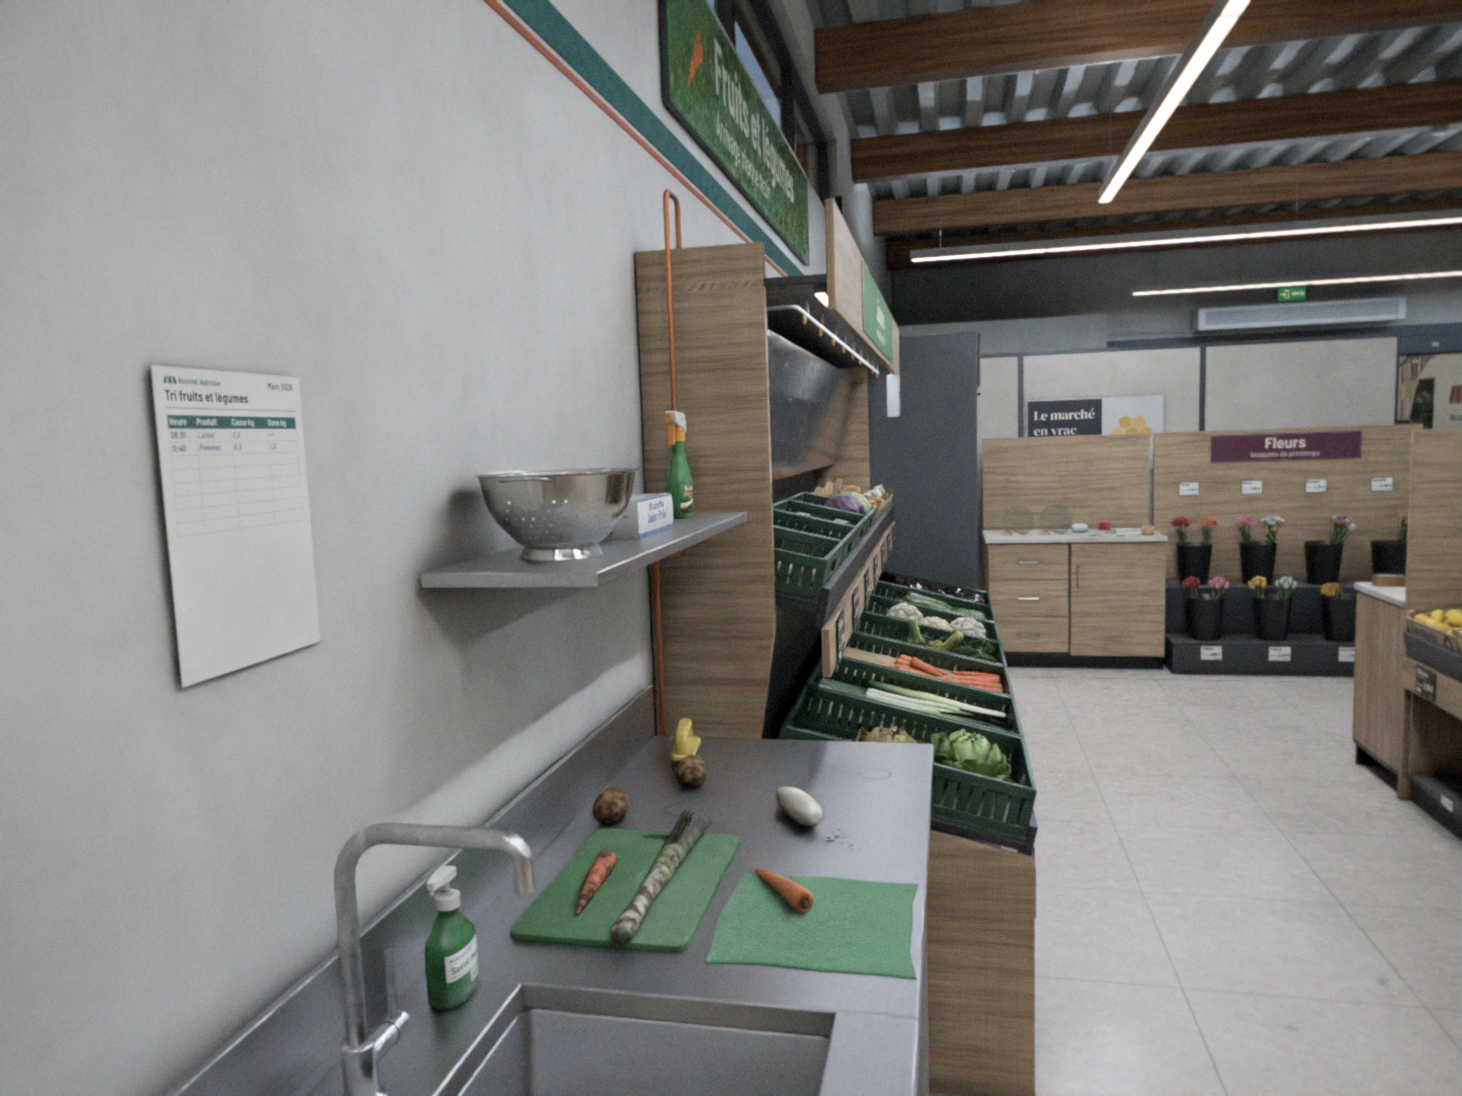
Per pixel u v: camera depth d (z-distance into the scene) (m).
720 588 2.346
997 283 12.617
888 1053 1.106
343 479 1.191
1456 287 11.534
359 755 1.216
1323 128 6.910
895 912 1.427
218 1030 0.979
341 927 1.021
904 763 2.073
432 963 1.214
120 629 0.869
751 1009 1.215
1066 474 6.854
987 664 3.444
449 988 1.217
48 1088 0.795
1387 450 6.412
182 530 0.930
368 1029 1.183
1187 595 6.309
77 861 0.824
